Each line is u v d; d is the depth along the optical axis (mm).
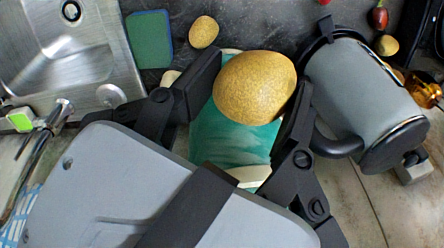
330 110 255
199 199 50
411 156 171
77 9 355
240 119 100
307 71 301
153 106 85
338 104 238
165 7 253
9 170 308
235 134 171
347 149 193
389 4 245
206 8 261
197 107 111
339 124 239
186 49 307
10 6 259
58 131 312
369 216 231
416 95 342
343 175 291
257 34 296
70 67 381
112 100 362
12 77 311
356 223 228
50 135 294
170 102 88
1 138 394
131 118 88
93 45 432
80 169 54
